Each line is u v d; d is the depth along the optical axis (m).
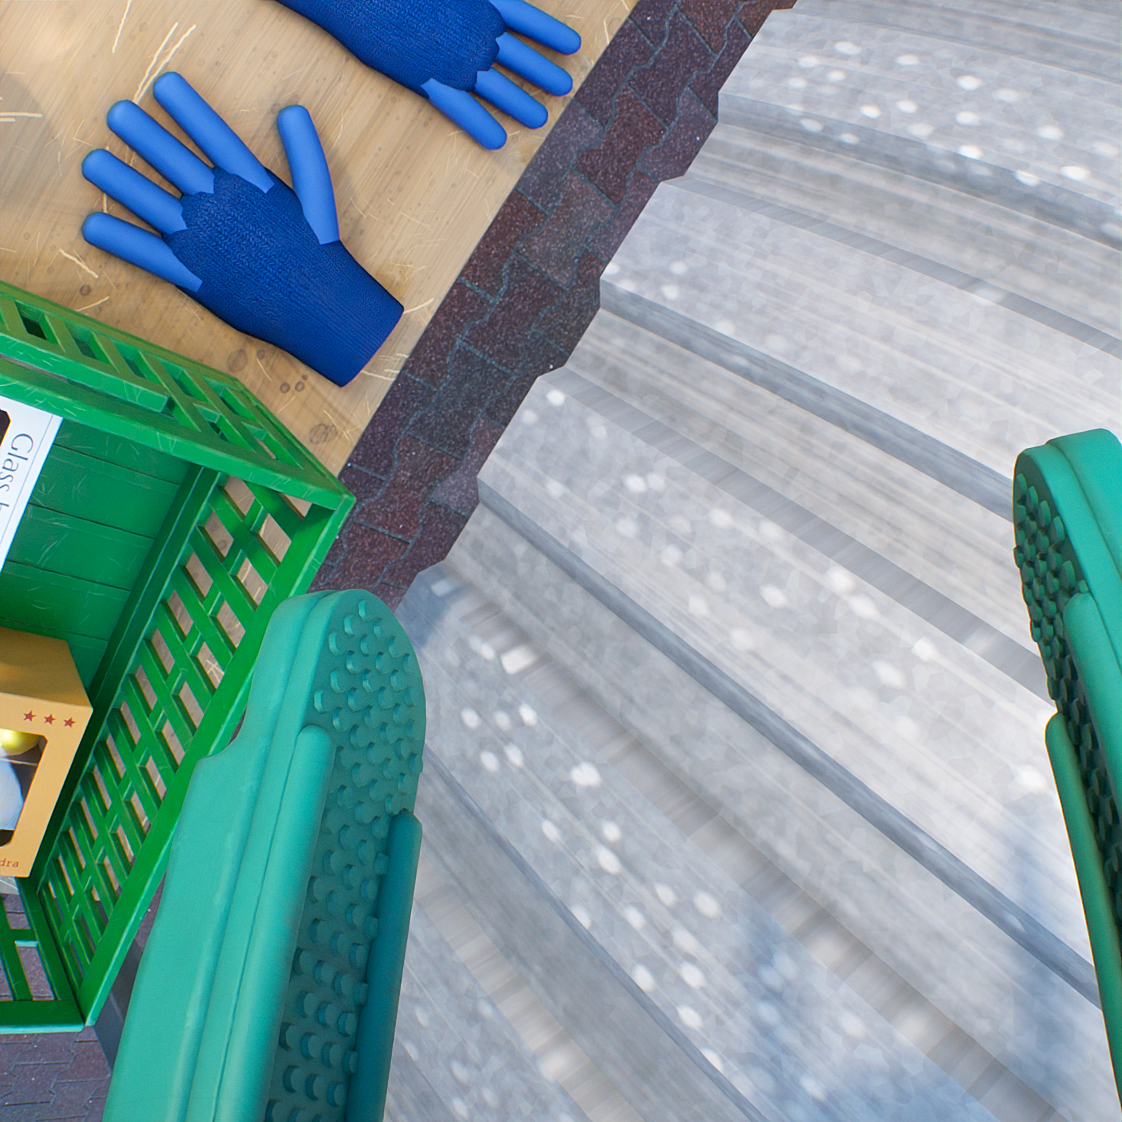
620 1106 0.417
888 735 0.385
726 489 0.476
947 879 0.359
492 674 0.538
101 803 0.537
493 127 0.557
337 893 0.097
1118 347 0.368
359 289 0.556
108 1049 0.618
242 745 0.099
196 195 0.464
